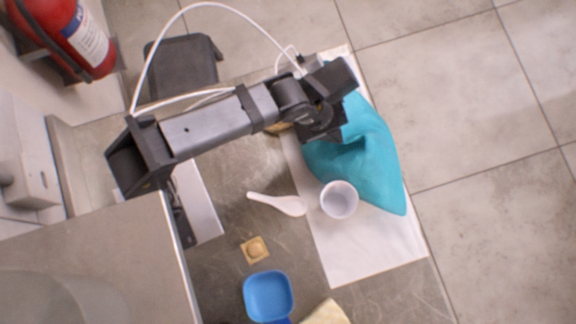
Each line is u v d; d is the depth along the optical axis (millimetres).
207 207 1096
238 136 731
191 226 1082
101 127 1150
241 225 1099
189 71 1828
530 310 1898
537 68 2118
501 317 1893
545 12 2176
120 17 2176
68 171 1036
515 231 1965
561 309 1899
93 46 1138
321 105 852
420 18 2171
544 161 2028
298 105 749
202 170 1126
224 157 1133
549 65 2120
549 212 1981
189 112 700
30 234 551
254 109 722
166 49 1848
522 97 2089
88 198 1104
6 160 799
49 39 1002
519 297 1909
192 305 535
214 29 2162
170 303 534
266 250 1082
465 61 2126
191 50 1847
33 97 1055
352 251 1085
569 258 1941
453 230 1966
